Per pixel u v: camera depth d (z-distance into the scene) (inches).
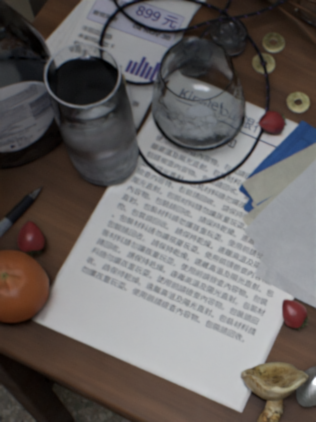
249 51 34.76
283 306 30.22
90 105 26.94
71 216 31.53
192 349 30.30
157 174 32.46
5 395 57.37
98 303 30.51
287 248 31.59
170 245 31.54
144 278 30.99
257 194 32.35
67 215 31.53
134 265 31.12
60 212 31.54
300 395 29.93
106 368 29.77
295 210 32.09
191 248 31.60
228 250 31.72
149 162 32.44
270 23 35.32
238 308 31.00
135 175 32.35
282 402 29.43
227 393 29.91
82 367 29.69
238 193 32.55
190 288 31.07
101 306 30.48
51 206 31.58
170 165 32.65
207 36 34.78
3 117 28.65
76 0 34.70
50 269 30.76
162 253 31.40
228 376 30.12
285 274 31.39
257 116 33.76
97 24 34.28
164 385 29.78
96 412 57.63
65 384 29.83
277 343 30.73
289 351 30.68
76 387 29.51
